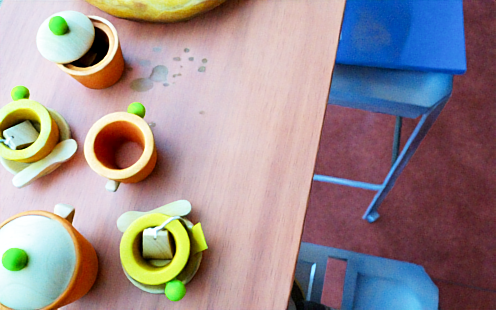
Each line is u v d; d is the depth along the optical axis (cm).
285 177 39.8
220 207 39.1
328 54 43.1
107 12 41.9
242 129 41.1
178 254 34.5
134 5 40.9
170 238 35.6
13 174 40.3
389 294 66.6
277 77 42.5
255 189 39.5
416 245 142.6
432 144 152.0
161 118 41.5
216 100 41.9
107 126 37.3
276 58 43.0
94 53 40.1
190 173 40.0
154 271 34.3
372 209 138.1
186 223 37.7
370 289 66.9
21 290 29.6
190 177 39.9
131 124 37.5
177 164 40.3
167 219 35.3
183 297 37.1
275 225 38.6
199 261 36.9
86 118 41.7
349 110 155.9
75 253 31.5
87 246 34.3
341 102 80.5
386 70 76.8
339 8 44.5
